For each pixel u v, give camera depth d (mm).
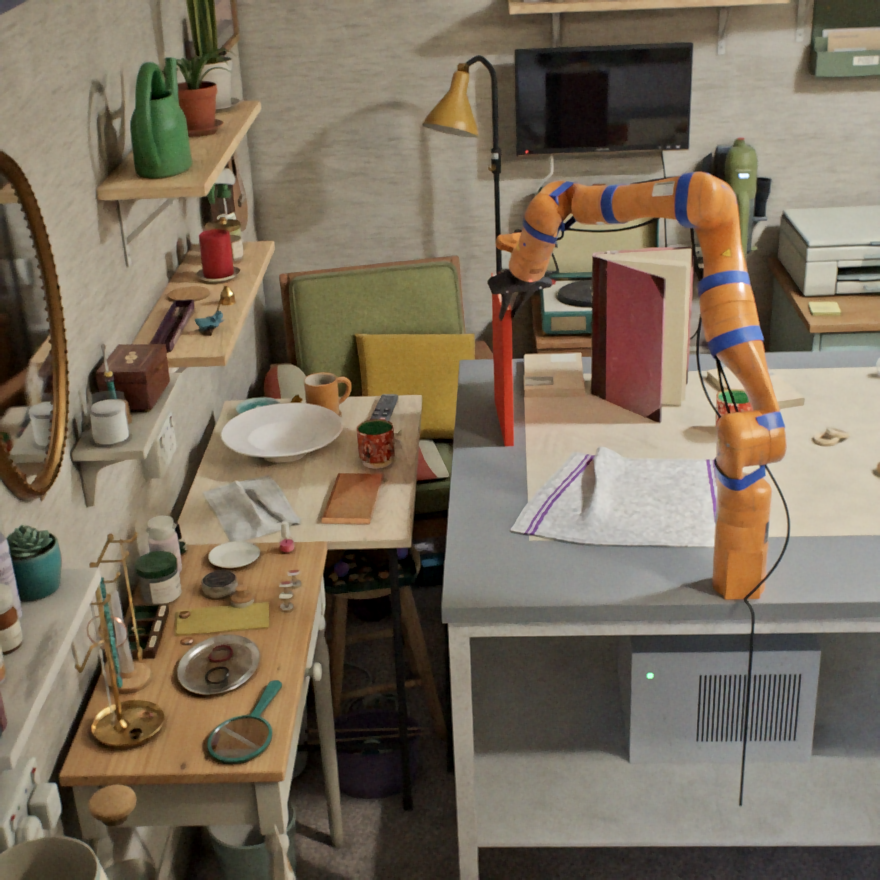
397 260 4222
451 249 4204
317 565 2608
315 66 3967
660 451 2865
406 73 3971
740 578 2325
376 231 4182
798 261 3879
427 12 3895
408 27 3914
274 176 4112
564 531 2570
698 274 2374
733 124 4019
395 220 4166
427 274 4015
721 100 3989
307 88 3995
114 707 2213
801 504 2634
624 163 4076
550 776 2817
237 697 2238
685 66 3848
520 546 2537
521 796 2765
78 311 2318
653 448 2879
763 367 2253
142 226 2612
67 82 2294
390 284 3995
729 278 2278
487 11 3891
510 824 2692
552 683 3106
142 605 2473
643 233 4113
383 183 4116
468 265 4225
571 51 3836
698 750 2820
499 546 2540
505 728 2965
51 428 2127
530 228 2531
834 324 3653
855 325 3653
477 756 2884
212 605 2495
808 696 2750
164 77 3005
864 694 3021
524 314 4293
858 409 3011
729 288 2271
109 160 2540
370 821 3053
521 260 2614
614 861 2908
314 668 2394
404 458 3074
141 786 2114
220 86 2952
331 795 2910
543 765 2849
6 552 1694
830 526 2553
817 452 2831
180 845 2869
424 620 3777
